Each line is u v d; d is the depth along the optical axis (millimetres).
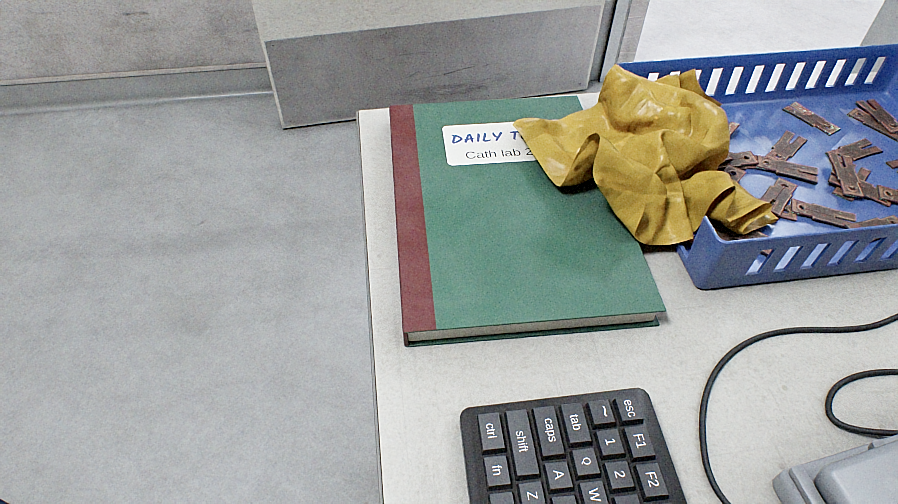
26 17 1704
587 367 461
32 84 1853
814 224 557
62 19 1722
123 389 1272
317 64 1714
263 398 1261
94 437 1201
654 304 473
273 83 1728
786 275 508
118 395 1262
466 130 617
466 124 623
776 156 622
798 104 679
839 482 350
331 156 1776
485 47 1796
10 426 1215
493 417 412
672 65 633
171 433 1208
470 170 576
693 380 454
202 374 1297
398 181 565
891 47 655
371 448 1191
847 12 2381
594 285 485
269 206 1636
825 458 388
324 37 1659
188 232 1571
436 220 532
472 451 403
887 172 607
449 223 530
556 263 500
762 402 442
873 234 477
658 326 486
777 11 2381
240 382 1285
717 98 672
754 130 650
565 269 496
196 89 1943
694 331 483
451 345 473
